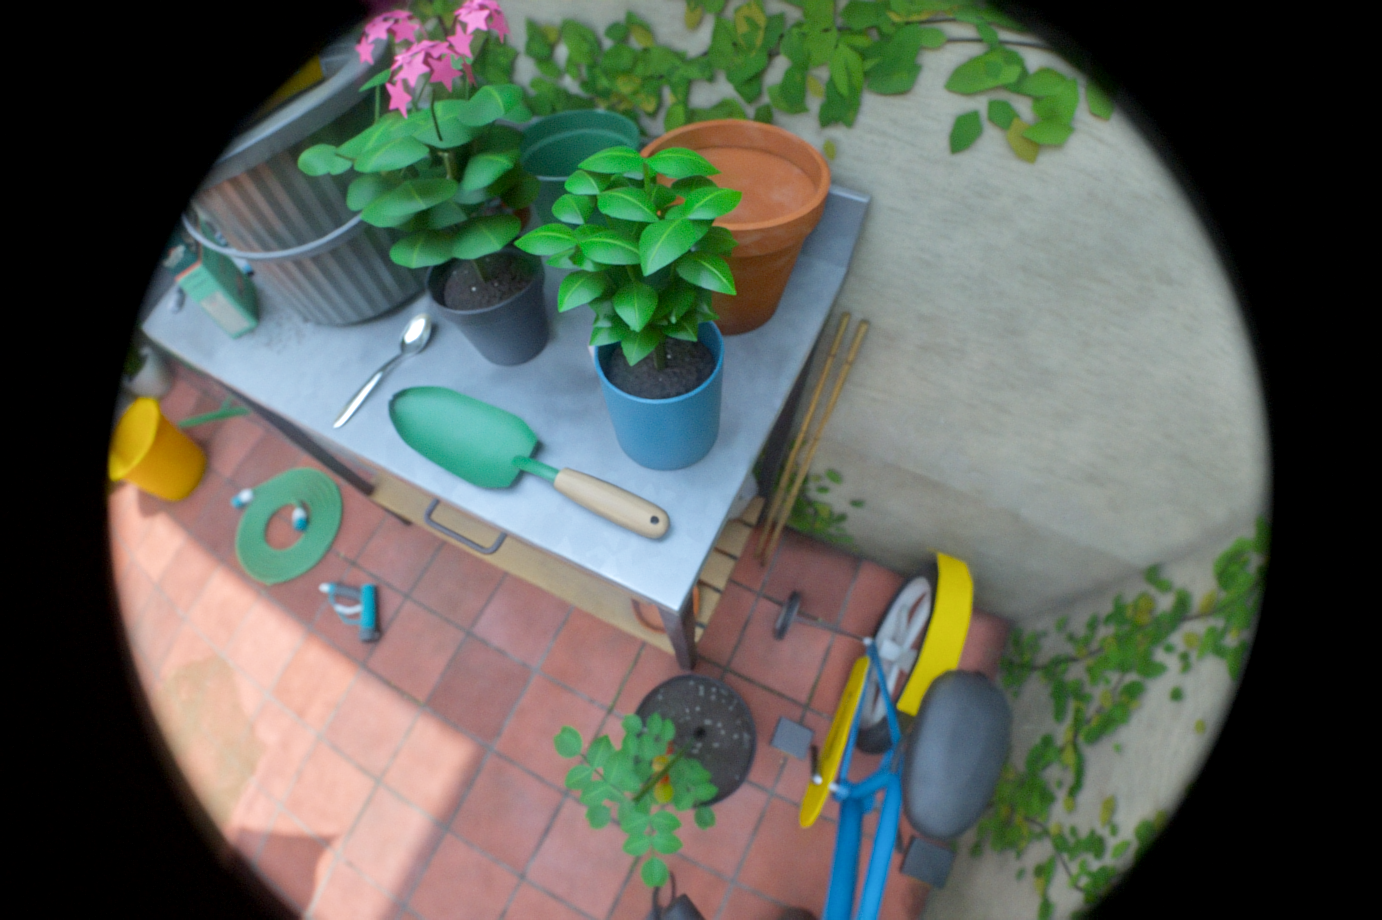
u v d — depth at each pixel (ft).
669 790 1.928
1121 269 1.403
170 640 3.898
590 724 3.660
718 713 3.114
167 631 3.933
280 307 1.867
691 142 1.493
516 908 3.132
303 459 4.671
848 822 2.559
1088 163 1.203
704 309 1.064
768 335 1.725
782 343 1.709
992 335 1.864
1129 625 2.514
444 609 4.036
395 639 3.934
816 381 2.571
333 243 1.412
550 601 4.054
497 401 1.630
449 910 3.112
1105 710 2.409
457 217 1.133
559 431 1.577
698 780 2.178
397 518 4.171
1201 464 1.817
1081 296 1.552
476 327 1.463
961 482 2.728
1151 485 2.062
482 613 4.020
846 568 4.124
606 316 1.035
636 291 0.919
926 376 2.206
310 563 4.163
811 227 1.348
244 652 3.876
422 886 3.175
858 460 3.003
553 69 1.665
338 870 3.189
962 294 1.780
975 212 1.502
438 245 1.160
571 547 1.414
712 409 1.331
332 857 3.227
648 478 1.501
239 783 3.414
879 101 1.349
